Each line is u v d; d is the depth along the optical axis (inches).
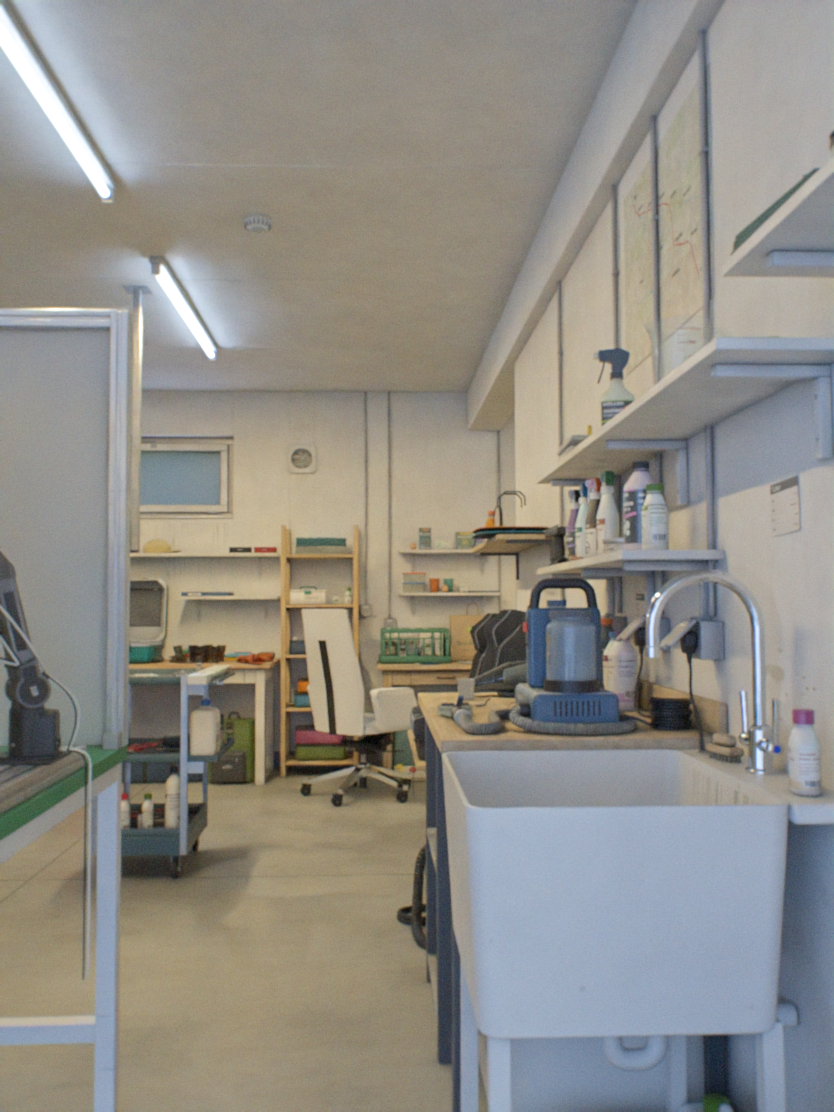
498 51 108.21
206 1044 102.28
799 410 67.04
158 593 274.24
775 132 70.95
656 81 93.76
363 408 281.09
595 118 118.09
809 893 65.64
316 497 279.30
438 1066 97.21
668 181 96.32
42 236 161.86
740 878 57.17
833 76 61.98
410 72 112.41
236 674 250.58
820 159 63.80
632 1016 56.99
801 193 46.69
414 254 170.87
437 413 281.87
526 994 56.73
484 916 56.80
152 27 103.46
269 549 271.63
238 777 249.56
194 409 279.16
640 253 106.51
